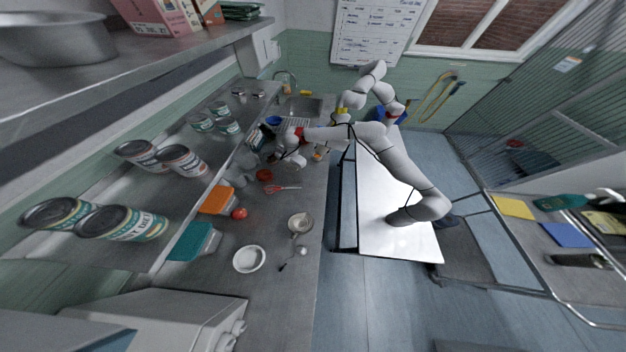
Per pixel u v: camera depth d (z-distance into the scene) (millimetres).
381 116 2175
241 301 534
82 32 220
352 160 1957
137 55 282
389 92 863
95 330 207
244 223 753
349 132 569
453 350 970
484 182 1915
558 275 733
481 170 2186
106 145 424
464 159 2217
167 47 322
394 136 1298
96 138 403
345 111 631
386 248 730
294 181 927
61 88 191
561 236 842
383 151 603
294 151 731
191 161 418
